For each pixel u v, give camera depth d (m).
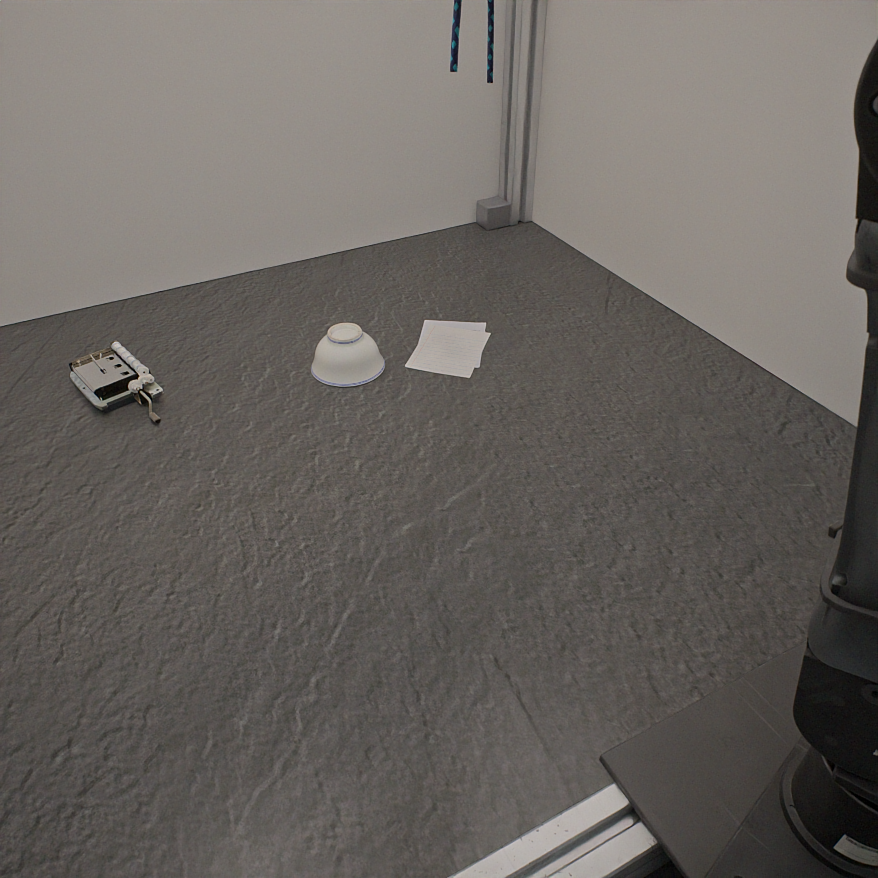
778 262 0.783
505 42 1.026
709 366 0.847
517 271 1.036
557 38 0.989
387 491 0.688
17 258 0.893
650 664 0.542
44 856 0.442
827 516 0.659
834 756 0.348
